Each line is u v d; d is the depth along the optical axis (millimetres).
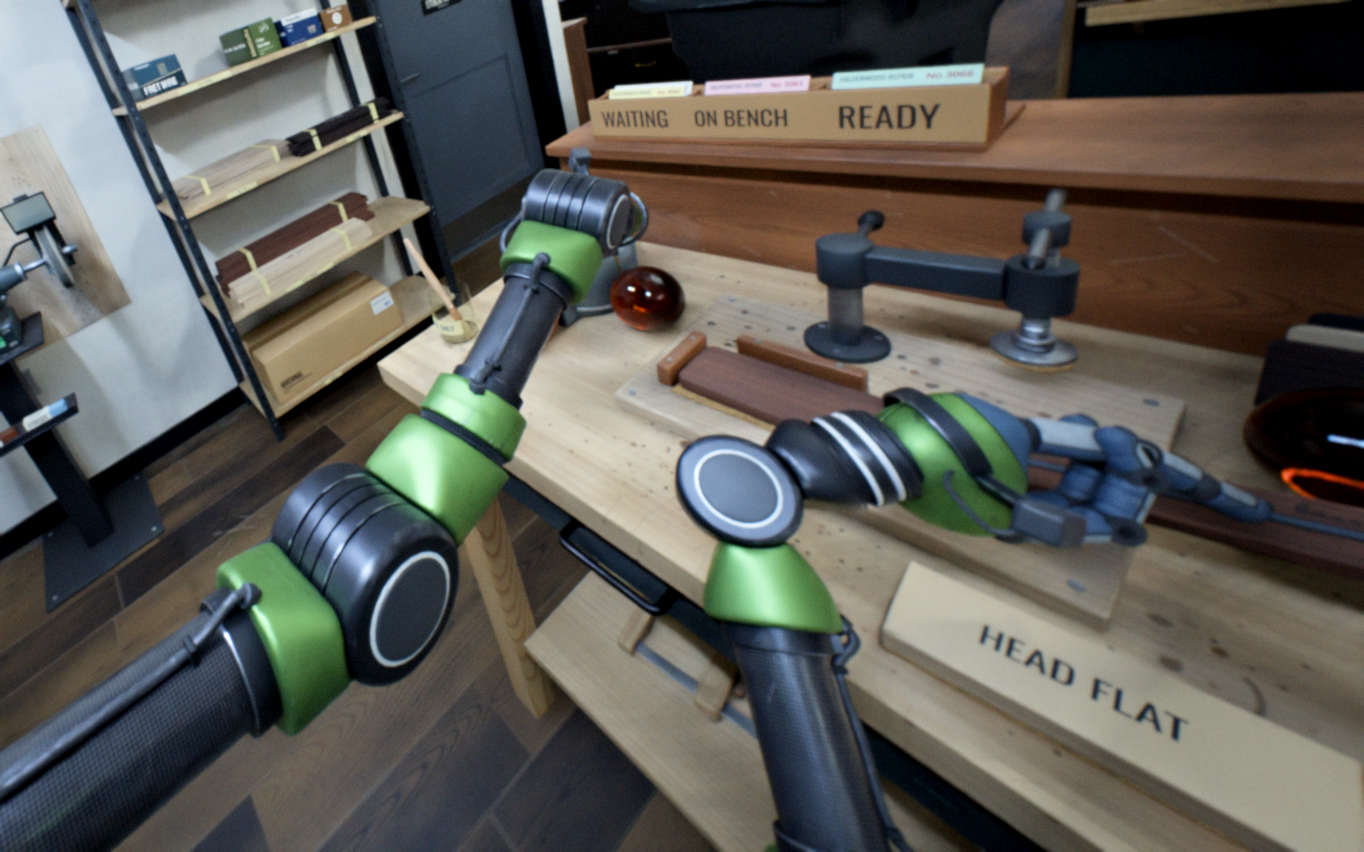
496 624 1046
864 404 520
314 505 373
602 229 455
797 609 339
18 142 1834
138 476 2141
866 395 528
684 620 555
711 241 848
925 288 522
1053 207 463
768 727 334
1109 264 526
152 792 261
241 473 1990
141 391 2158
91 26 1573
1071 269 449
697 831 898
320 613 312
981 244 595
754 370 596
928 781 398
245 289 1957
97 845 247
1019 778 320
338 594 321
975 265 491
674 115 811
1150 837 290
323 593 332
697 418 584
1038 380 505
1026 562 392
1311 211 429
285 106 2288
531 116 3102
